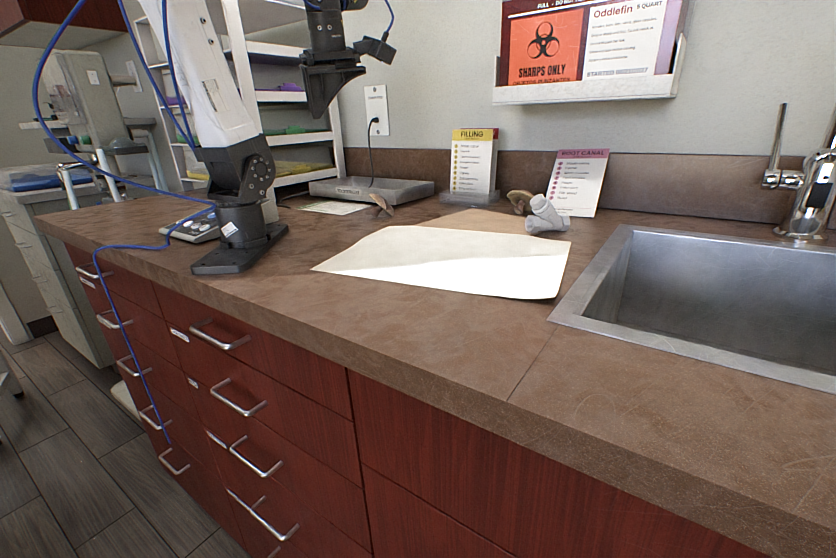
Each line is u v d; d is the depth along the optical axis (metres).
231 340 0.544
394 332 0.339
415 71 0.854
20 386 1.678
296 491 0.609
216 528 1.104
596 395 0.256
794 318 0.516
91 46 1.679
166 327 0.685
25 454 1.381
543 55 0.599
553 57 0.592
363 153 1.003
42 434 1.468
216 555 1.036
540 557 0.334
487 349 0.309
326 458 0.505
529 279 0.432
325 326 0.353
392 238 0.579
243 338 0.498
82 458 1.355
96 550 1.059
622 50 0.541
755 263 0.518
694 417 0.235
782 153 0.568
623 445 0.217
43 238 1.442
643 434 0.224
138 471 1.295
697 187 0.628
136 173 1.881
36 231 1.423
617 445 0.218
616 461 0.222
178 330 0.655
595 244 0.535
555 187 0.704
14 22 1.293
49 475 1.294
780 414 0.234
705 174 0.617
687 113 0.614
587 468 0.235
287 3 0.817
